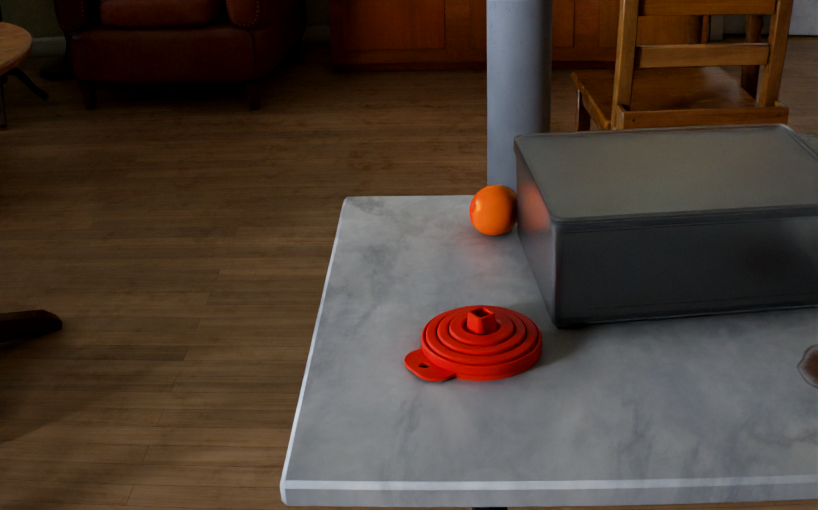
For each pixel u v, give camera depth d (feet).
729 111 7.531
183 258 9.506
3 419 7.349
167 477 6.753
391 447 3.096
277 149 11.788
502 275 4.003
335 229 9.926
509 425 3.171
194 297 8.862
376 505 2.979
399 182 10.849
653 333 3.599
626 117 7.513
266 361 7.955
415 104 12.958
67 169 11.533
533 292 3.881
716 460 2.975
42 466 6.865
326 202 10.474
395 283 3.976
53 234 10.056
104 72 12.876
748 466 2.942
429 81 13.743
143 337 8.312
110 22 12.578
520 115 8.091
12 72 13.207
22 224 10.291
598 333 3.614
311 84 13.807
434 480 2.955
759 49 7.537
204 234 9.930
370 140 11.928
